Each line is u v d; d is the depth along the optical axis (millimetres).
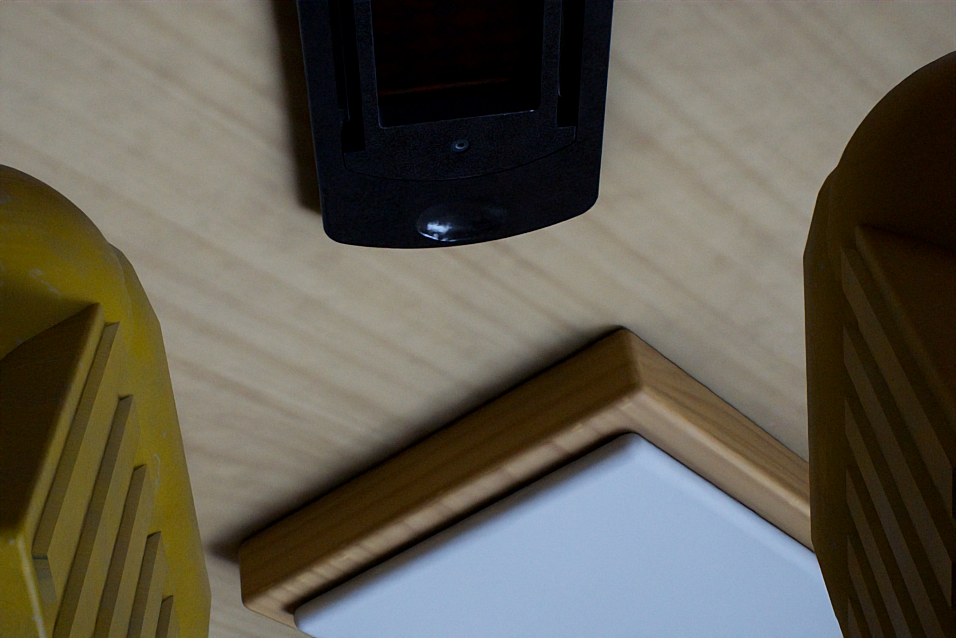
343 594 333
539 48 243
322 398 314
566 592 340
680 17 249
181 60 243
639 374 300
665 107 264
